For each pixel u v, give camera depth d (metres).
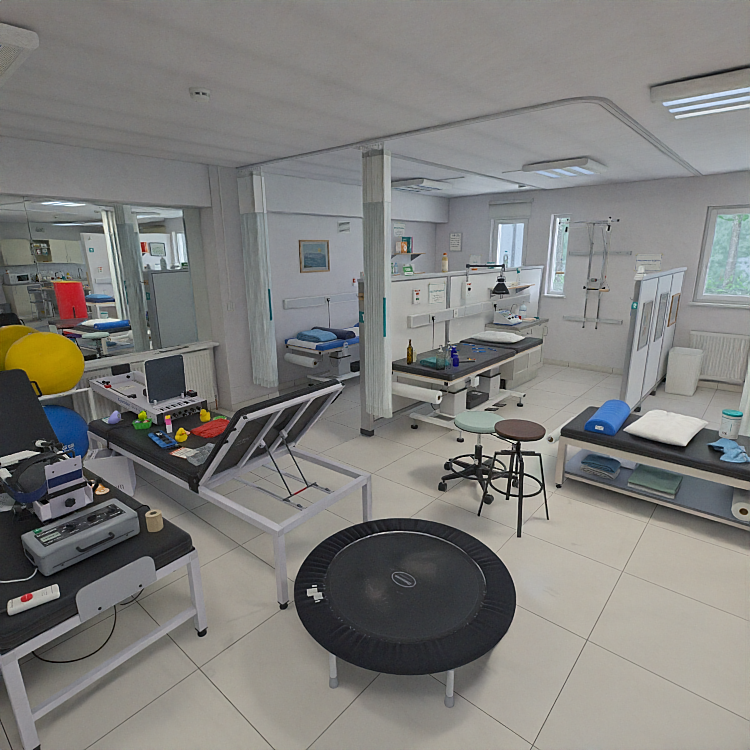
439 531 2.495
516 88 2.406
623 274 6.144
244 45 1.872
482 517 3.040
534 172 4.619
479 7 1.594
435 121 3.015
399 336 4.450
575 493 3.326
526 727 1.705
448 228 7.677
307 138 3.441
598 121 3.051
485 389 4.982
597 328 6.495
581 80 2.300
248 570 2.556
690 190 5.499
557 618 2.205
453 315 5.023
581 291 6.530
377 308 3.840
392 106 2.690
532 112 2.835
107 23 1.682
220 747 1.646
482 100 2.596
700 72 2.209
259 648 2.055
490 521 2.994
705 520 2.983
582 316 6.591
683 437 2.910
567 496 3.286
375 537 2.476
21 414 2.803
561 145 3.756
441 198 7.394
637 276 4.026
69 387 3.565
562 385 5.937
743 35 1.825
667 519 2.998
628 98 2.585
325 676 1.917
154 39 1.812
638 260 5.996
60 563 1.763
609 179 5.662
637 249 5.979
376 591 2.086
